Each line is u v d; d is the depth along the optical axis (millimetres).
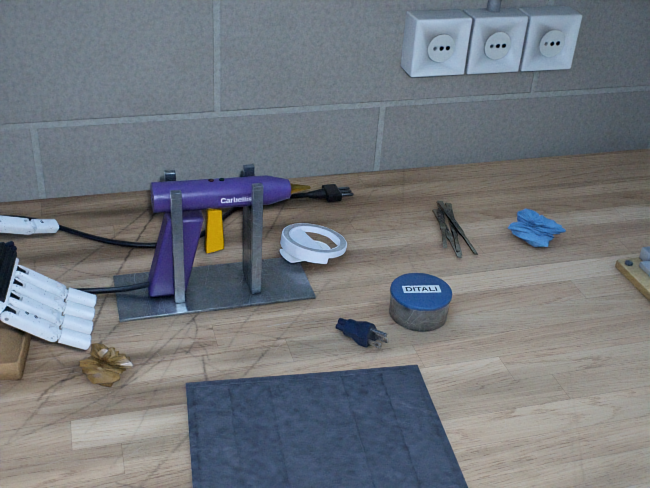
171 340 944
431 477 793
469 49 1227
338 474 789
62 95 1139
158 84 1168
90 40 1111
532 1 1260
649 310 1046
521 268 1108
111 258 1072
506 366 940
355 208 1214
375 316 1003
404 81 1272
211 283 1033
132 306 985
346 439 827
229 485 770
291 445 816
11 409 840
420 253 1124
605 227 1211
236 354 930
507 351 962
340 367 922
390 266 1094
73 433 818
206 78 1183
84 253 1078
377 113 1288
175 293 987
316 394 878
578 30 1256
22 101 1129
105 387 875
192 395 866
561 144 1417
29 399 853
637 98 1410
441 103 1310
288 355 934
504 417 872
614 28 1325
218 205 952
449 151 1362
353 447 819
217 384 882
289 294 1023
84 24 1098
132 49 1132
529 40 1242
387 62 1247
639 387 924
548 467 818
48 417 834
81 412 843
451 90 1303
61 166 1193
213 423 835
